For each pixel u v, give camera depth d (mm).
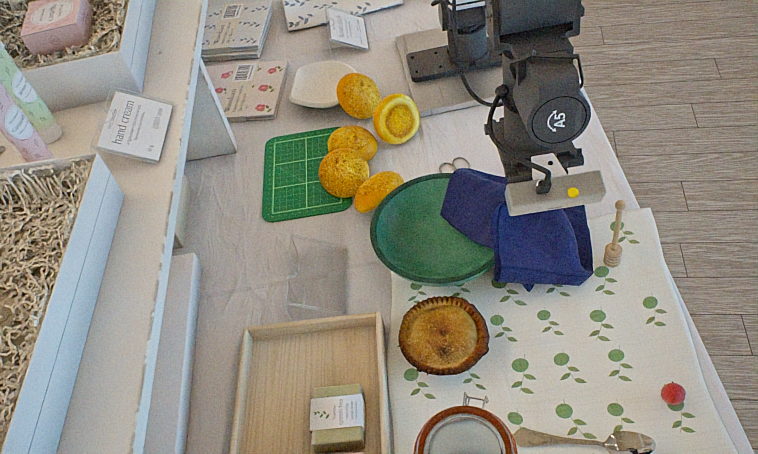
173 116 844
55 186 723
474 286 847
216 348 845
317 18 1274
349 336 821
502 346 789
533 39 621
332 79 1146
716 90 2046
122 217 740
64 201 720
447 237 895
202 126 1032
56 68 841
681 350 753
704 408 707
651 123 1996
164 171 779
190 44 945
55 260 670
